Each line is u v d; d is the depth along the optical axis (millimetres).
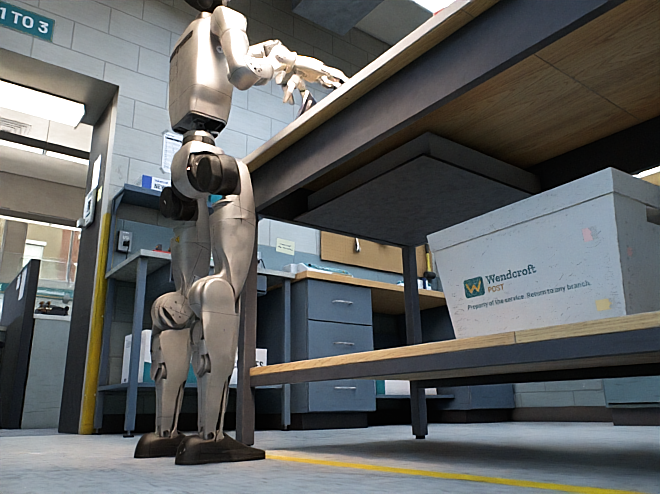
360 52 4886
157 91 3565
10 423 4184
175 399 1365
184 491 736
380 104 1260
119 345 3042
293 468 1006
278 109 4149
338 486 759
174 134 3564
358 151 1322
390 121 1222
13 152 9647
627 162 1484
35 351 4426
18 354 4325
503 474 863
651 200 1047
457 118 1435
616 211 979
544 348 852
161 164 3458
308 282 3084
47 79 3339
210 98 1423
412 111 1168
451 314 1285
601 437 1823
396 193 1589
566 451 1282
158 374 1362
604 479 785
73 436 2652
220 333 1204
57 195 10873
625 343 756
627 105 1387
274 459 1201
